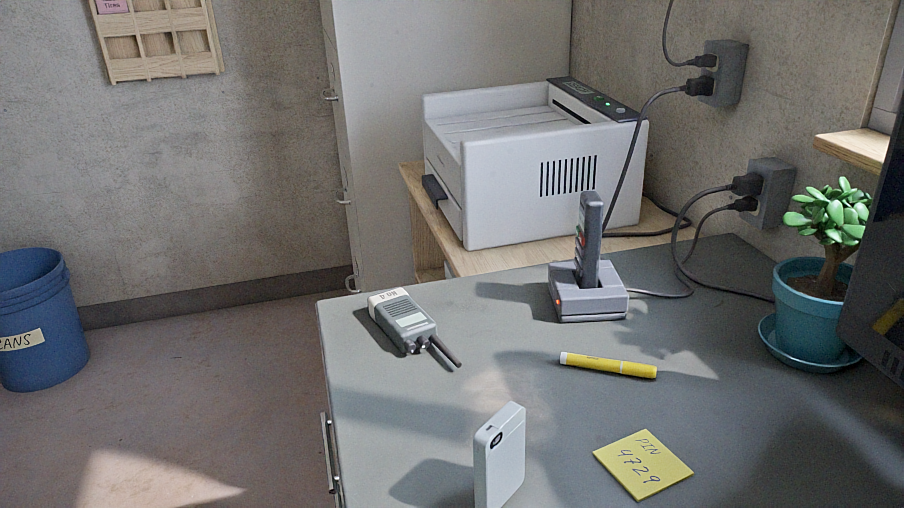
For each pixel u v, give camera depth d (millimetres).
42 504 1656
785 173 1024
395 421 796
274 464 1742
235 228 2318
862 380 824
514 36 1711
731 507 663
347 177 1965
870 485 680
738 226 1190
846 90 914
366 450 755
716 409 790
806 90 985
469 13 1657
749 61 1096
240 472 1722
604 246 1265
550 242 1289
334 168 2309
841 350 836
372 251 1889
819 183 988
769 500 669
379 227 1860
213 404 1966
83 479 1724
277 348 2204
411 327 911
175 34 1953
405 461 738
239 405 1957
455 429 779
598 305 948
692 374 849
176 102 2085
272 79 2125
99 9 1882
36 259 2147
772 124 1066
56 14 1899
